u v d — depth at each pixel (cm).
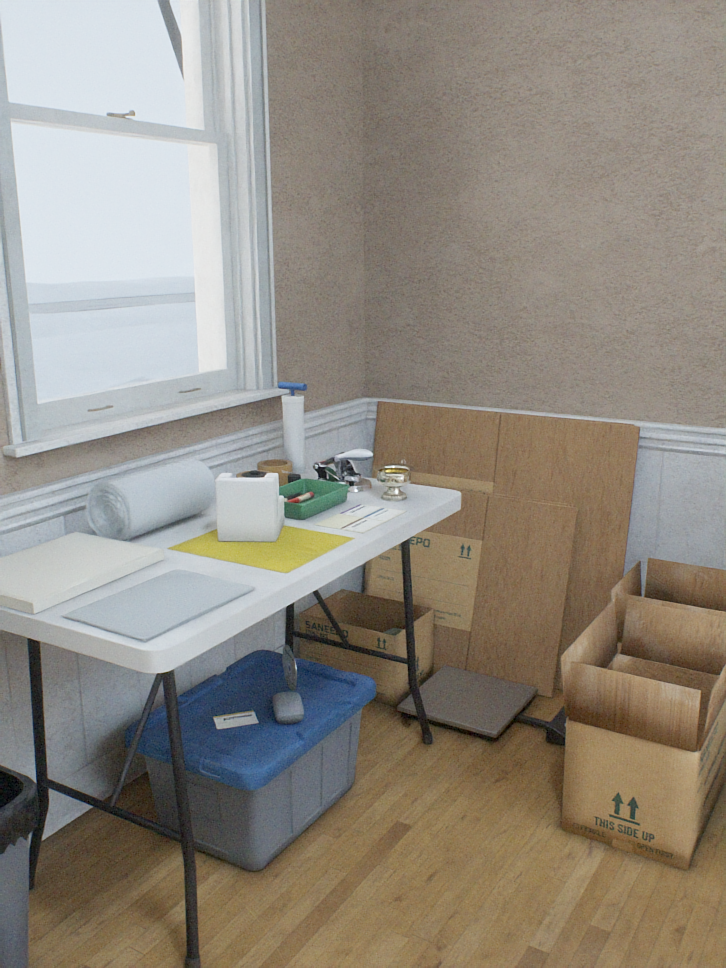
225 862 220.3
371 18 308.6
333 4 295.9
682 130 267.4
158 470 249.5
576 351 297.4
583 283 291.5
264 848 215.4
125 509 242.8
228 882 213.4
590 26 274.1
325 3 292.2
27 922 181.9
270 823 215.5
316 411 312.2
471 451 316.1
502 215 300.2
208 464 268.0
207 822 219.7
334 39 298.6
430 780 253.2
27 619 174.7
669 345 282.2
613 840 224.5
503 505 308.9
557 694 300.5
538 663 300.5
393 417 330.8
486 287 308.3
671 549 294.3
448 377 322.7
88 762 242.4
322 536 220.3
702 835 228.4
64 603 180.7
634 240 280.8
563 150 285.8
